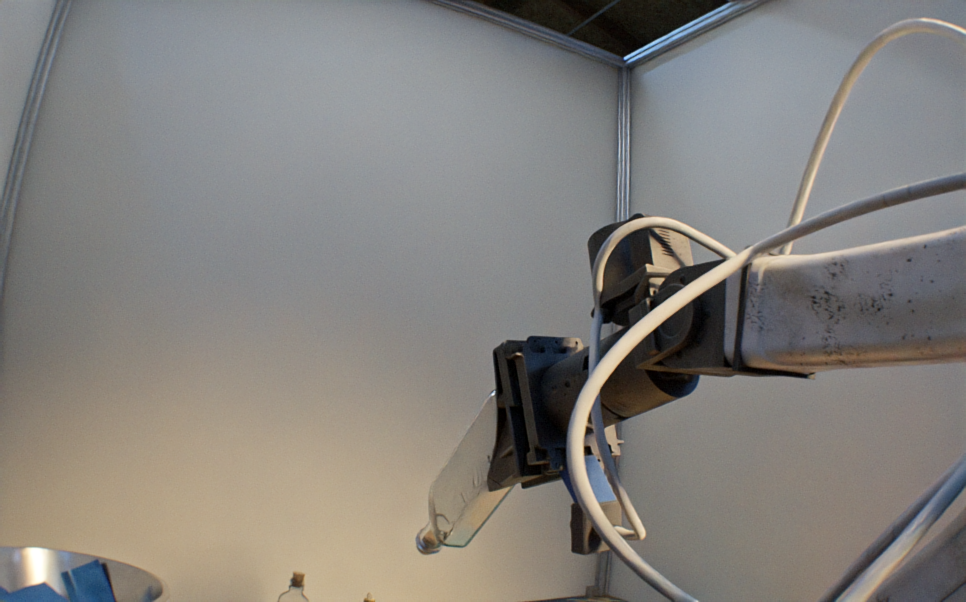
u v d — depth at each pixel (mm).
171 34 975
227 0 1024
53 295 862
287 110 1062
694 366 384
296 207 1057
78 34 899
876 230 883
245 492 973
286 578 985
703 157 1201
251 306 1008
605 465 440
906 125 849
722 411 1090
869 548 254
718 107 1179
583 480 294
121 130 929
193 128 985
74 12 896
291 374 1028
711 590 1039
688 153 1235
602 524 290
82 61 902
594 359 461
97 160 908
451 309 1169
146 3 956
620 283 469
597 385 309
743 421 1050
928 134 816
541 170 1287
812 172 399
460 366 1167
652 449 1215
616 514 502
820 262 325
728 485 1053
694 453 1128
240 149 1020
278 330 1025
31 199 854
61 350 861
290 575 989
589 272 1317
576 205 1318
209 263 982
